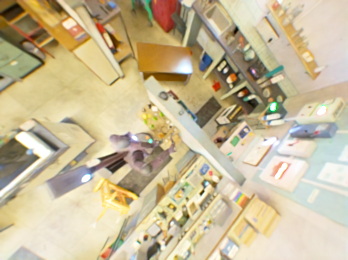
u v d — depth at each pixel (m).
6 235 1.636
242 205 1.043
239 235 0.772
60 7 1.074
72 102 1.819
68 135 1.388
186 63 1.796
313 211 0.688
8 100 1.638
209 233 1.080
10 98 1.644
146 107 1.359
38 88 1.718
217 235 1.010
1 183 0.979
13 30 1.474
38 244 1.722
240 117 2.410
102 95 1.917
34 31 1.574
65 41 1.084
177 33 2.213
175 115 1.039
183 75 2.075
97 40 1.183
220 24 1.607
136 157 0.974
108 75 1.717
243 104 2.143
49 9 1.040
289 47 1.336
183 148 2.245
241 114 2.492
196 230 1.075
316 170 0.815
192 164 1.508
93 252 1.892
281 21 1.150
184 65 1.789
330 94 1.228
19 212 1.670
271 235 0.748
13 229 1.654
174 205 1.435
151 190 2.018
